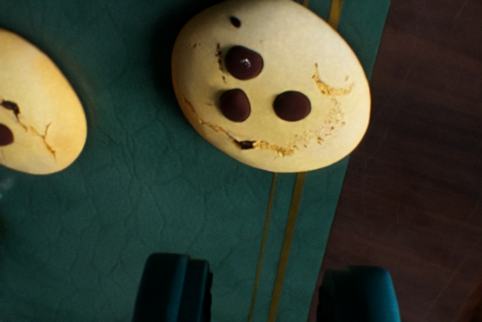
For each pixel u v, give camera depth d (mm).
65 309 355
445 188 231
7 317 380
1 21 252
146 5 226
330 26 206
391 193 240
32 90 249
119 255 312
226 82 212
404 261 257
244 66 205
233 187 262
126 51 240
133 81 248
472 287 254
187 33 216
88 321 354
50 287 347
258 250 279
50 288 347
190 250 293
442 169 227
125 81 249
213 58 211
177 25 227
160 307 105
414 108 217
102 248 313
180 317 104
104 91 255
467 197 230
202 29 212
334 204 250
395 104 218
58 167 275
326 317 117
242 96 211
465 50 199
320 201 252
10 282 357
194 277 113
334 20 207
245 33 204
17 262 343
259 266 284
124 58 243
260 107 213
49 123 256
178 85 226
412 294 266
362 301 109
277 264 280
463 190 229
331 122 212
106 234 306
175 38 230
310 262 273
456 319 266
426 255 251
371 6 200
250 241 277
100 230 306
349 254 264
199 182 267
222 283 299
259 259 282
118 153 272
